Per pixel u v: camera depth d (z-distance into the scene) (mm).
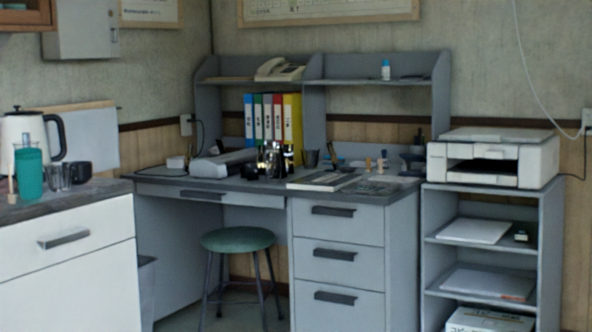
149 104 3081
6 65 2441
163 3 3089
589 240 2693
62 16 2511
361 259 2432
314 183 2492
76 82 2717
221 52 3425
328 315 2534
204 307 2913
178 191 2802
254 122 3057
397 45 2967
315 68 3061
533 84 2713
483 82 2809
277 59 3147
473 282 2629
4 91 2440
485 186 2471
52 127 2530
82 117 2653
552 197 2480
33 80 2542
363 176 2728
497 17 2744
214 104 3399
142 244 2986
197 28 3341
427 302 2649
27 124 2174
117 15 2744
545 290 2463
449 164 2536
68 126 2598
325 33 3127
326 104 3178
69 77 2685
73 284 2032
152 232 3036
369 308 2445
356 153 3113
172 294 3177
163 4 3089
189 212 3250
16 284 1861
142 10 2977
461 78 2851
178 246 3195
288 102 2956
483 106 2823
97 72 2807
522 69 2726
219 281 3149
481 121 2828
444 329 2819
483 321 2642
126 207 2203
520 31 2708
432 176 2539
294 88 3249
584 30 2594
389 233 2364
